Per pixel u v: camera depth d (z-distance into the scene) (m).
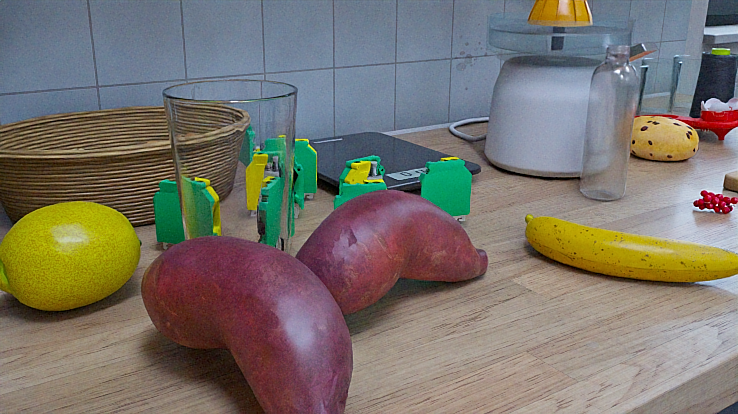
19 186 0.611
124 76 0.791
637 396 0.402
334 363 0.353
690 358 0.442
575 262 0.561
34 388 0.404
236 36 0.851
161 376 0.417
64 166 0.600
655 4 1.276
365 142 0.897
